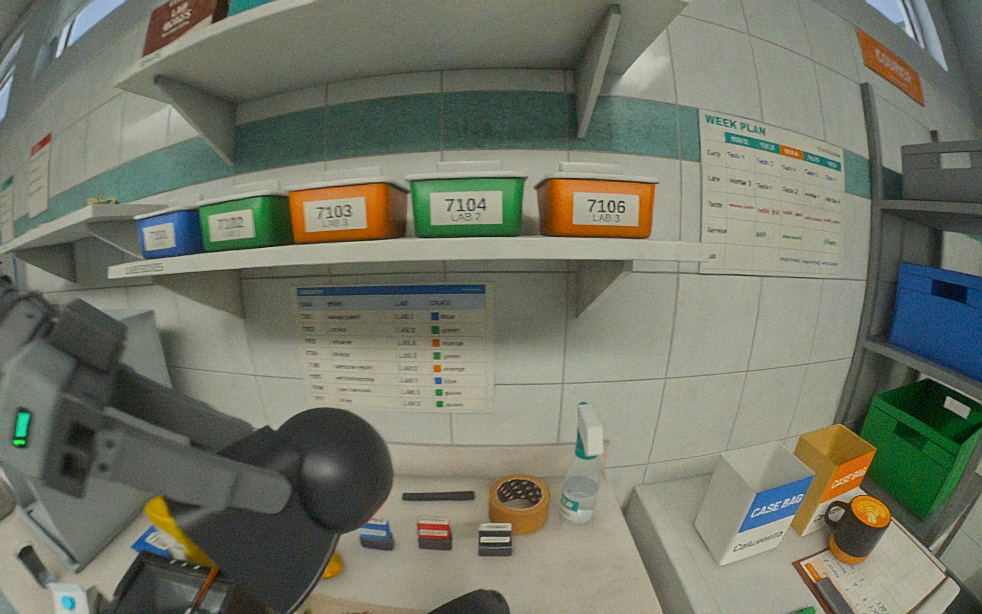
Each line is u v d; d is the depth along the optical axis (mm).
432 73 493
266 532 156
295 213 367
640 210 355
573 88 491
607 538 459
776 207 507
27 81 438
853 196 490
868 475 473
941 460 266
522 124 508
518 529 482
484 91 499
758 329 566
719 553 404
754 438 620
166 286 394
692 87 476
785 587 305
